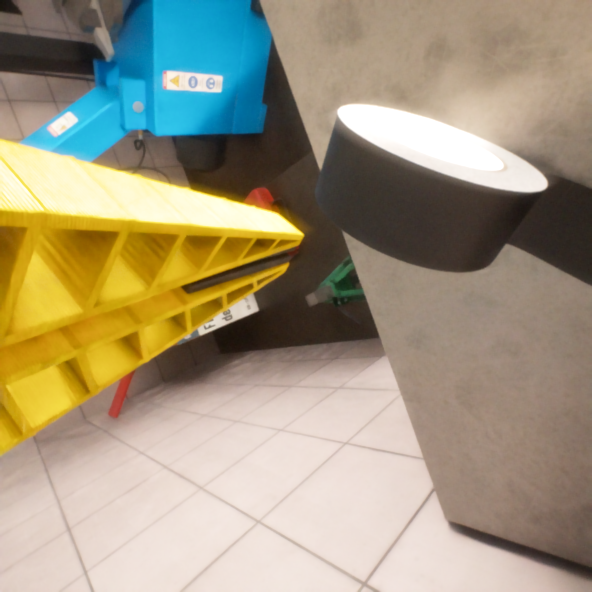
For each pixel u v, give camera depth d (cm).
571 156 22.1
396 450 56.7
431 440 36.6
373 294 36.4
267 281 8.8
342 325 137.0
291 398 97.5
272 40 147.5
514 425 29.8
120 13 104.2
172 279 5.7
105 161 200.2
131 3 119.6
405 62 27.5
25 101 181.8
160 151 221.1
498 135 24.6
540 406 27.9
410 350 35.1
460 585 32.7
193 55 127.0
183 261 6.2
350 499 49.4
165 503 66.5
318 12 31.5
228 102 146.5
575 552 29.3
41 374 5.9
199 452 84.1
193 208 5.8
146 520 63.1
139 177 5.5
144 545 56.1
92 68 147.9
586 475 26.9
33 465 125.1
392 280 34.2
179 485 71.5
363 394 82.8
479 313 29.1
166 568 49.1
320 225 130.0
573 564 31.0
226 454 77.7
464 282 29.3
